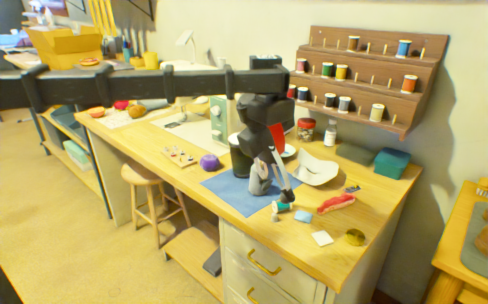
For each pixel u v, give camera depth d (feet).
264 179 2.357
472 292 2.017
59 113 6.606
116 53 6.431
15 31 9.290
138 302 4.323
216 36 4.623
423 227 3.444
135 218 5.479
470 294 2.031
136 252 5.170
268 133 1.861
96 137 4.793
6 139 9.189
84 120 4.290
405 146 3.244
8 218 5.928
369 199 2.657
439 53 2.684
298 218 2.391
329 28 3.296
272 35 3.902
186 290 4.508
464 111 2.753
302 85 3.299
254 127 1.828
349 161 3.278
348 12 3.138
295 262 2.093
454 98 2.770
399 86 2.776
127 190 5.591
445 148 2.978
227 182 2.873
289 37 3.738
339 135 3.762
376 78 2.893
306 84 3.259
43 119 7.531
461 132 2.832
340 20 3.226
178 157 3.242
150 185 4.749
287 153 3.370
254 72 1.444
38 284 4.577
